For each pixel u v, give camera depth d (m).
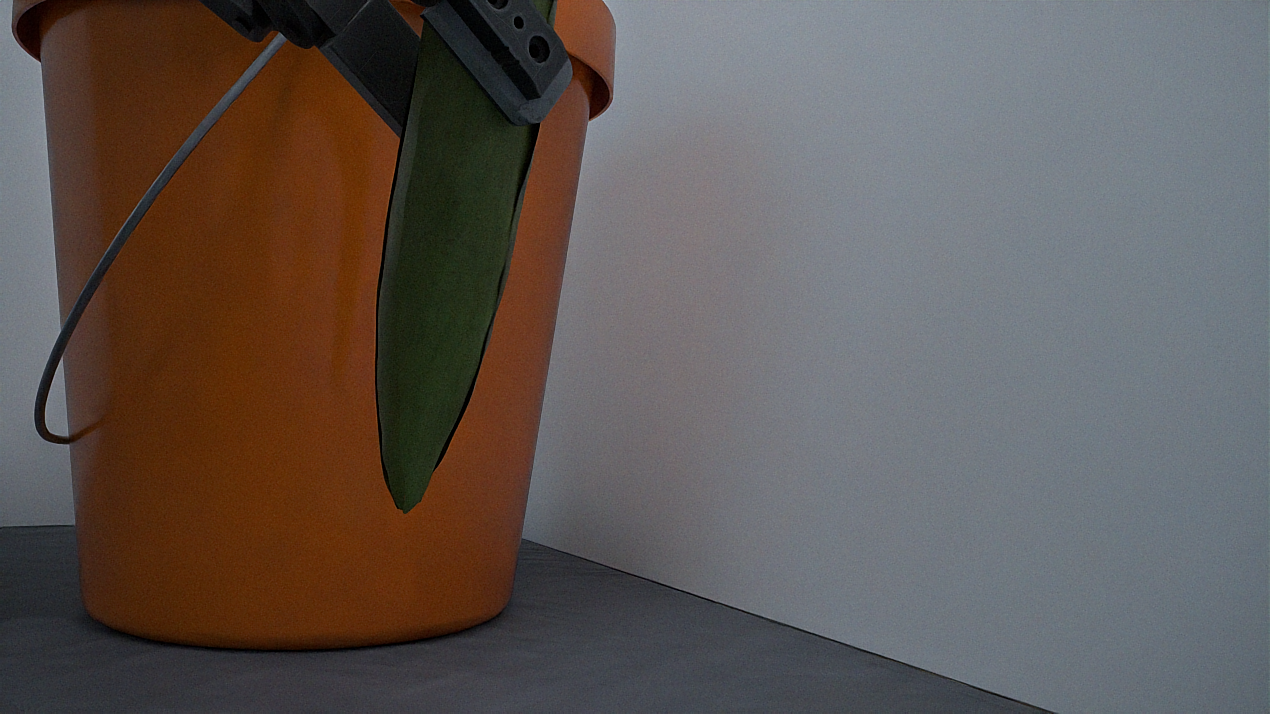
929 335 0.449
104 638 0.439
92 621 0.467
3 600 0.499
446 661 0.426
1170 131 0.362
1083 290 0.388
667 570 0.604
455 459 0.451
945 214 0.444
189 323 0.414
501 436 0.472
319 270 0.414
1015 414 0.410
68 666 0.397
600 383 0.678
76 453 0.454
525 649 0.451
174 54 0.406
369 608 0.435
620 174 0.669
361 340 0.422
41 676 0.383
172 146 0.409
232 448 0.416
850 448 0.485
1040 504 0.399
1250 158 0.339
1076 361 0.389
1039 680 0.396
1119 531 0.371
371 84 0.294
